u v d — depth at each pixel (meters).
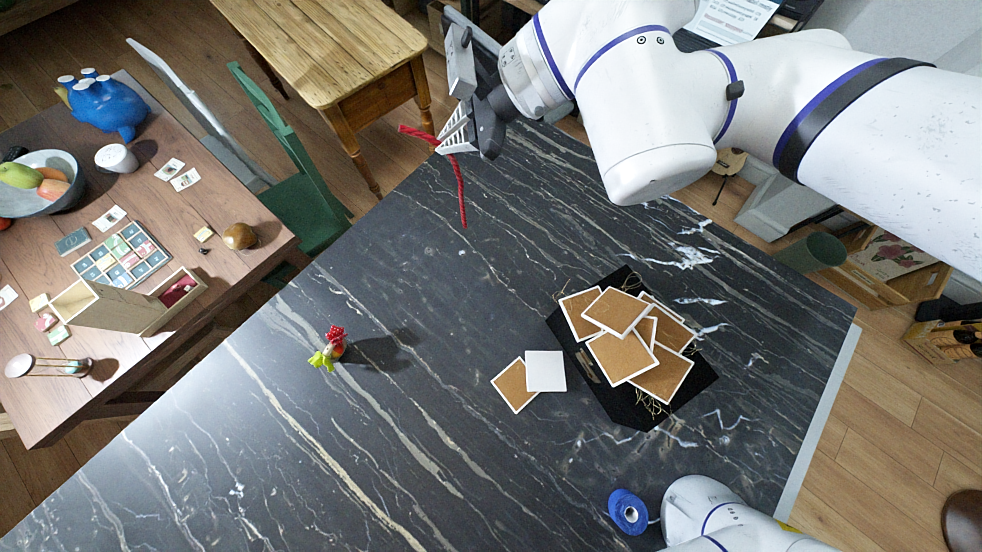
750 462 0.721
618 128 0.285
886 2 1.200
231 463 0.713
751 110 0.286
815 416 0.759
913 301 1.528
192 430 0.736
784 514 0.688
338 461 0.716
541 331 0.824
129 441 0.728
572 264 0.893
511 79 0.355
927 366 1.601
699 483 0.670
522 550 0.660
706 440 0.736
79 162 1.117
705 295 0.863
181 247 1.002
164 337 0.901
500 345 0.811
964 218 0.190
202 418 0.746
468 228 0.932
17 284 0.955
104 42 2.421
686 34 1.360
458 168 0.532
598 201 0.969
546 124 1.079
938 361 1.560
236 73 0.991
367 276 0.876
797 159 0.268
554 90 0.353
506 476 0.707
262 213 1.049
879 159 0.220
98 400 0.860
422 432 0.738
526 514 0.682
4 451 1.440
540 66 0.336
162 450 0.721
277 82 2.096
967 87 0.199
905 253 1.625
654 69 0.271
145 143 1.150
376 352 0.802
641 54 0.274
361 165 1.598
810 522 1.364
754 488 0.703
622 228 0.936
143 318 0.860
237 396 0.763
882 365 1.601
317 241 1.328
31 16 2.235
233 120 2.153
